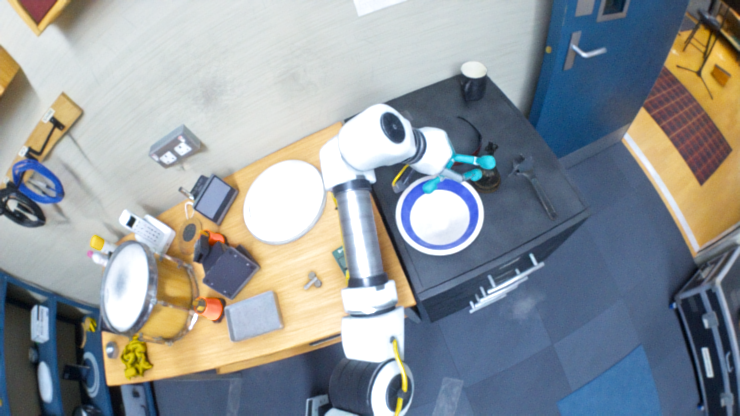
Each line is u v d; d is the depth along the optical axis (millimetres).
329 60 762
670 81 1593
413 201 705
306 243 783
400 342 402
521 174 706
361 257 417
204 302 700
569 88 901
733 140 1174
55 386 818
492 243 663
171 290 696
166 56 569
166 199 969
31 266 881
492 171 677
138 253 680
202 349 717
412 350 1398
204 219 913
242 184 932
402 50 803
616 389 983
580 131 1219
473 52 874
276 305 706
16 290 946
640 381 942
